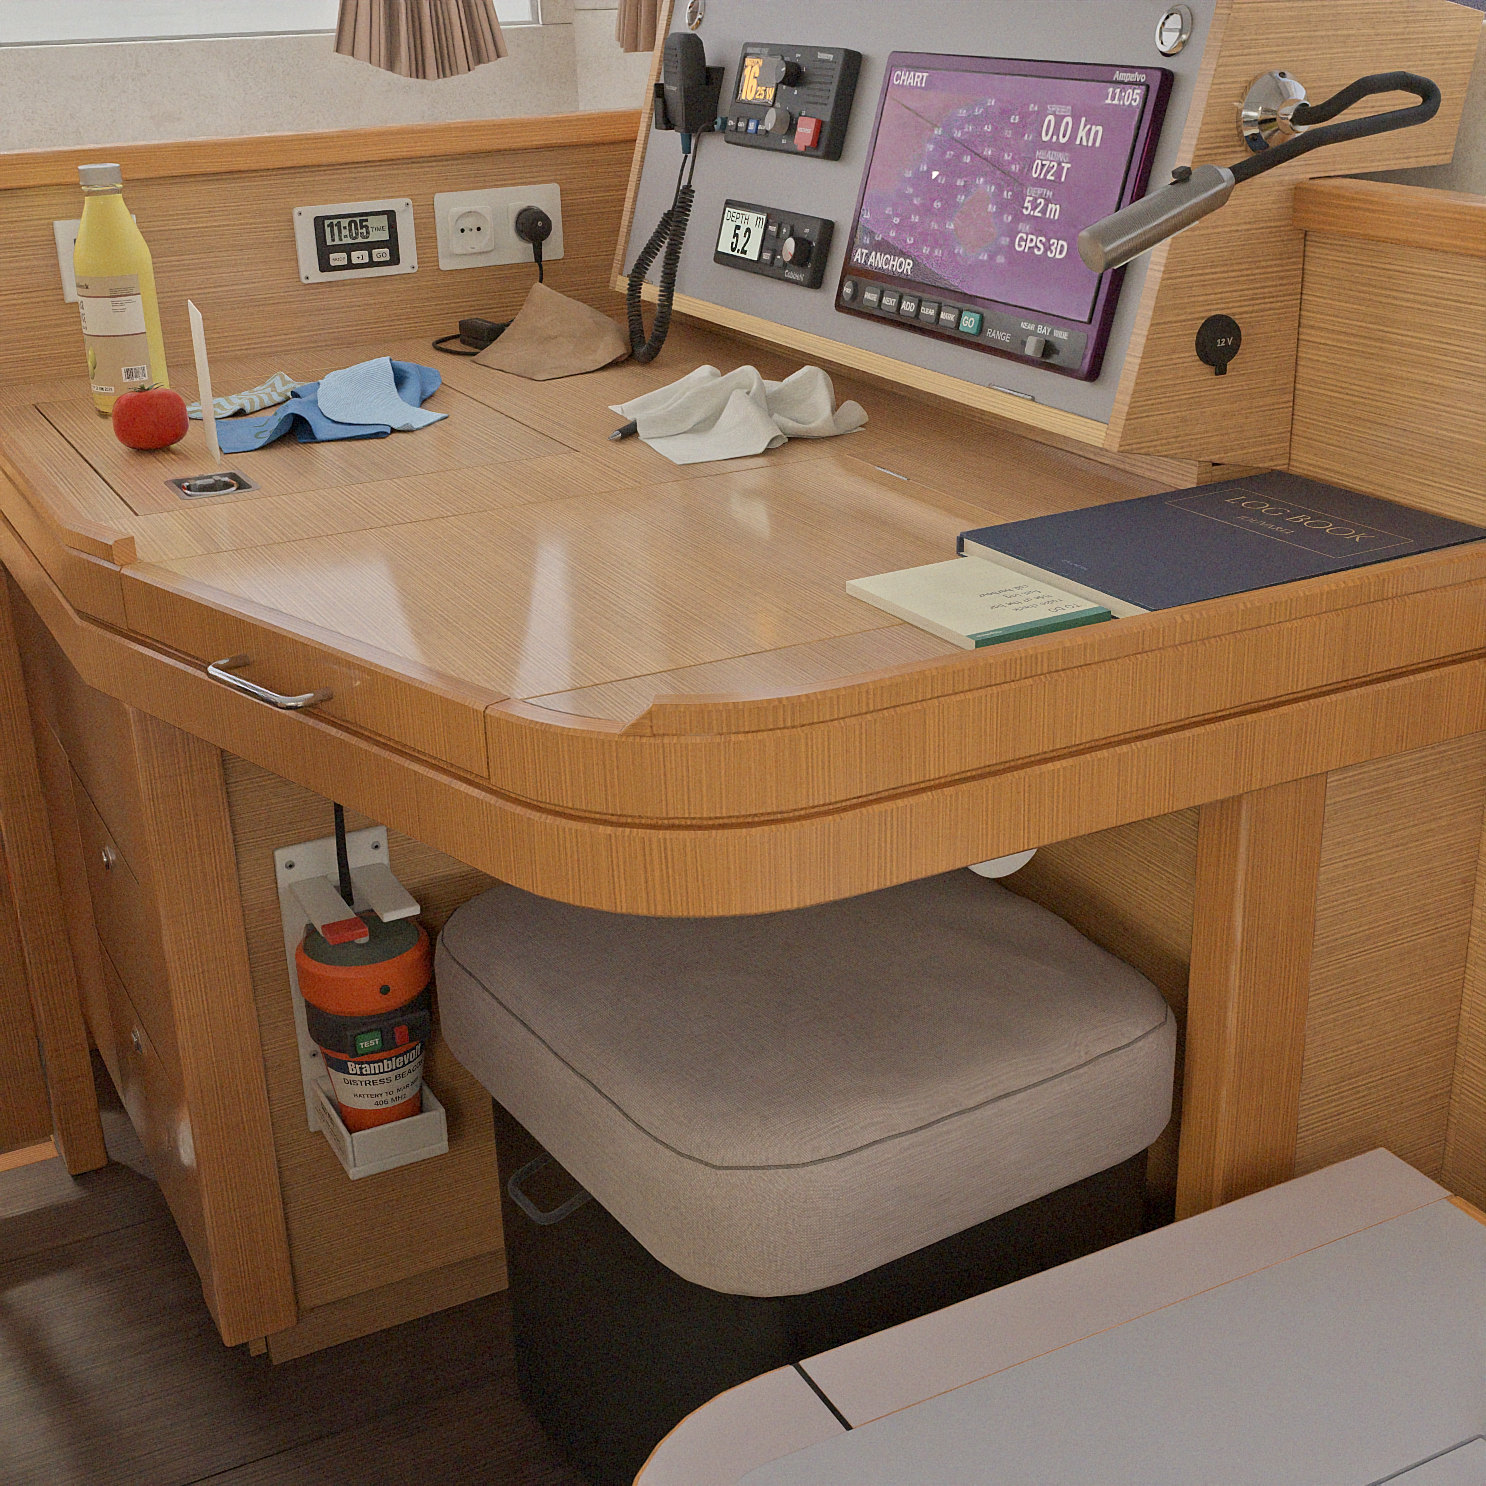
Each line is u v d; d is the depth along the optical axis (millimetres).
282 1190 1729
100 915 1953
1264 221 1483
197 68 2309
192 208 2116
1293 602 1267
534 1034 1438
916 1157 1307
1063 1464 1133
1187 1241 1320
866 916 1545
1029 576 1364
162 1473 1705
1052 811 1229
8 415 1958
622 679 1211
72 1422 1768
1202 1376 1198
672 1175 1287
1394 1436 1146
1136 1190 1495
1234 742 1282
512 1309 1728
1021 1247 1442
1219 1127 1438
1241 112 1436
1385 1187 1369
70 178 2037
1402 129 1515
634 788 1134
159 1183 1954
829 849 1160
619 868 1156
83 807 1905
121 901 1791
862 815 1163
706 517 1541
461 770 1222
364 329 2242
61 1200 2084
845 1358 1222
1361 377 1485
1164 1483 1116
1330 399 1518
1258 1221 1338
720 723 1115
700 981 1466
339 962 1578
